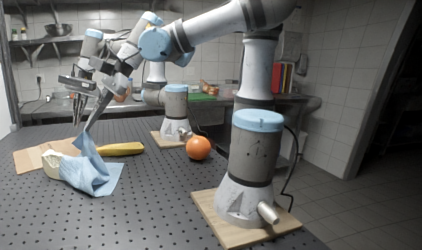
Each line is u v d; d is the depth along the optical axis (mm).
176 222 409
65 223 404
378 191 1800
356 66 1801
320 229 1404
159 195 499
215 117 1640
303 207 1656
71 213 435
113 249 346
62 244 352
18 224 394
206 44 2044
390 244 1255
